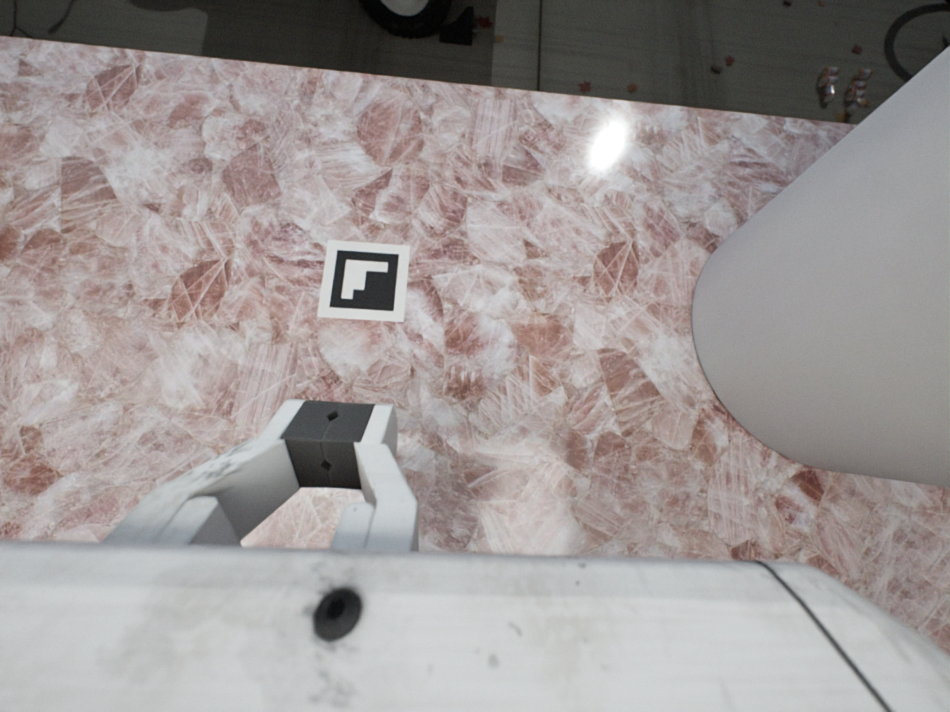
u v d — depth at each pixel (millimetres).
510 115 369
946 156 151
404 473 285
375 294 316
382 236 329
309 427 83
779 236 239
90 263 305
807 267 213
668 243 349
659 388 316
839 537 298
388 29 1500
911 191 162
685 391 317
